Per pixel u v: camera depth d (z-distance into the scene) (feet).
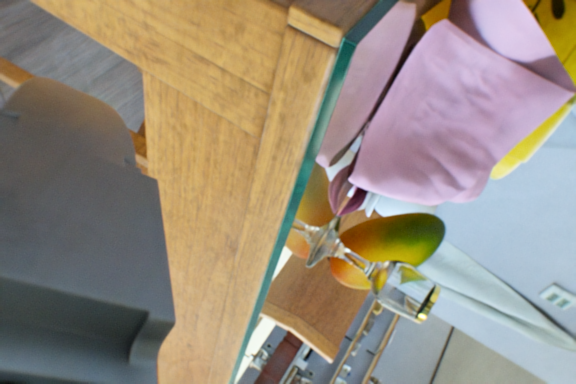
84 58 3.788
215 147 0.819
